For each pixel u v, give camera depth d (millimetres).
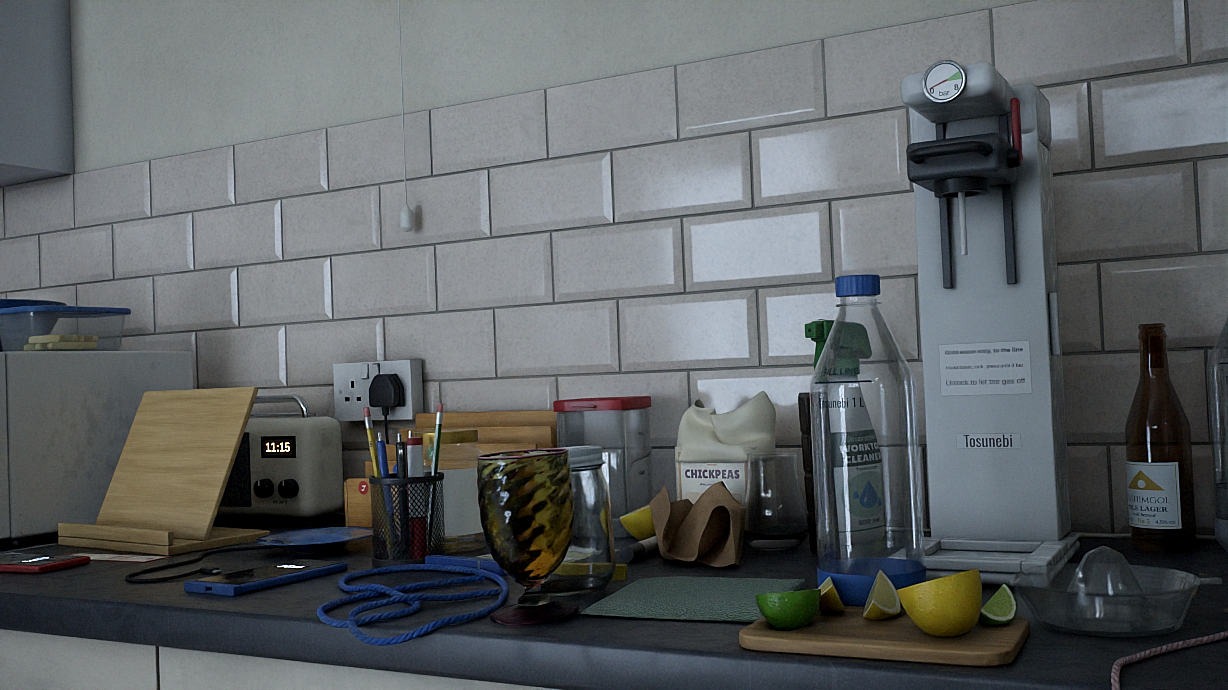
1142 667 741
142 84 2022
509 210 1647
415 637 941
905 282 1381
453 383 1696
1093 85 1284
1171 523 1151
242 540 1515
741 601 966
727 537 1232
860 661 785
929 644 783
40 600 1184
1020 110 1117
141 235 2010
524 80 1646
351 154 1786
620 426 1561
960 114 1110
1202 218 1232
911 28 1379
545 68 1630
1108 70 1276
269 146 1868
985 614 821
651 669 852
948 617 784
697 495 1377
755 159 1473
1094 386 1280
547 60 1628
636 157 1551
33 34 2048
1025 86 1116
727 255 1488
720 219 1495
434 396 1710
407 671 961
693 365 1513
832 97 1424
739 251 1481
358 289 1778
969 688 744
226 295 1912
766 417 1365
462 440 1357
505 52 1662
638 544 1246
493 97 1671
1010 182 1101
